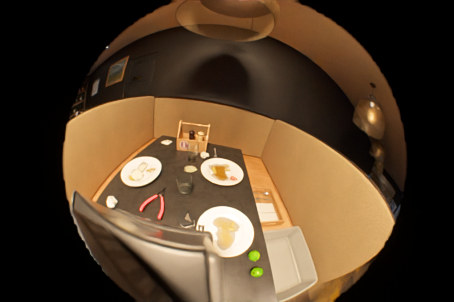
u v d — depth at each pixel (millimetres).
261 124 1487
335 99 1288
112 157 579
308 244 499
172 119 1325
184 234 51
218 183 578
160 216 316
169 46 718
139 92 1057
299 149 897
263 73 1164
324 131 1688
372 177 2909
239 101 1391
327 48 388
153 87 1079
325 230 420
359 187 286
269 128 1525
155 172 502
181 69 1024
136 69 773
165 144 823
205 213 403
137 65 729
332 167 520
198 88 1233
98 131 318
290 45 808
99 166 386
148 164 545
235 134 1546
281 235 615
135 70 776
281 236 625
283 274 364
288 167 1023
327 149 585
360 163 2481
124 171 397
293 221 761
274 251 538
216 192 552
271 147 1455
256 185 1172
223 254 271
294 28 362
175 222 340
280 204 982
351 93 932
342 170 436
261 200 965
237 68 1117
